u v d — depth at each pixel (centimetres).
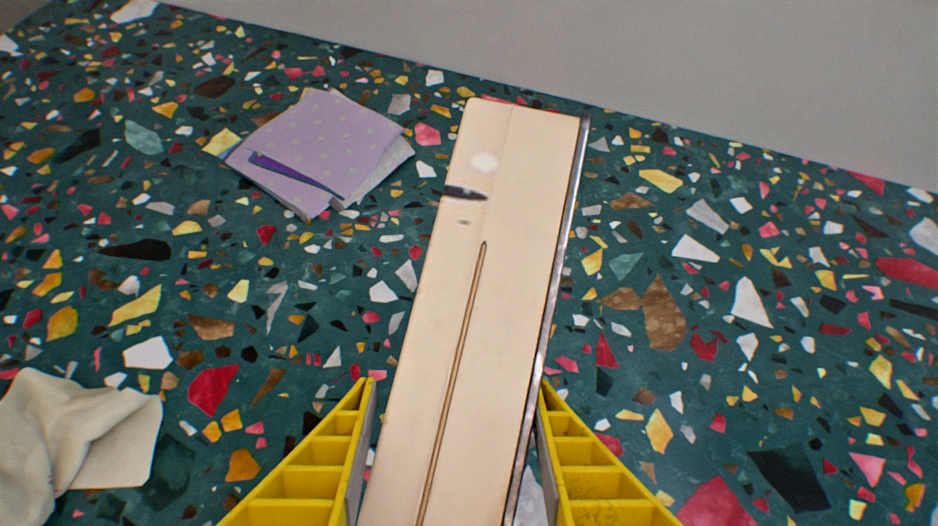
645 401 59.9
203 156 76.8
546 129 20.6
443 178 76.9
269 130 77.6
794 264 71.8
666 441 57.5
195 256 67.3
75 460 50.2
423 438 17.7
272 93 85.1
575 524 14.3
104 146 76.9
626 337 64.3
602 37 79.1
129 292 63.9
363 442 16.6
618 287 68.2
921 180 80.2
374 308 64.6
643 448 56.9
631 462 56.1
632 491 14.9
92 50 88.9
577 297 67.0
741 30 72.8
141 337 60.8
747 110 80.6
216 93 84.4
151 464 53.3
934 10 64.4
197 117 81.2
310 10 89.9
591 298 67.0
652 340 64.2
